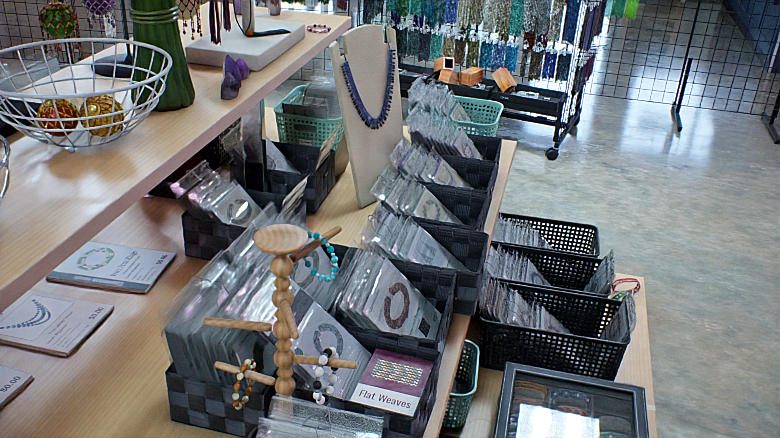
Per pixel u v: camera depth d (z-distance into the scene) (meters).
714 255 3.302
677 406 2.436
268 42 1.567
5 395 1.115
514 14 4.153
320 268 1.333
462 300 1.340
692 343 2.735
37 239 0.904
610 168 4.075
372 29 1.633
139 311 1.323
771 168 4.173
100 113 1.111
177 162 1.150
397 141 1.755
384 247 1.355
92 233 0.960
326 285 1.325
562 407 1.571
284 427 0.861
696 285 3.080
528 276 1.931
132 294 1.367
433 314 1.312
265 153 1.595
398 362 1.113
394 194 1.533
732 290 3.059
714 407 2.440
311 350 1.058
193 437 1.067
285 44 1.620
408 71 4.552
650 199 3.763
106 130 1.129
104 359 1.206
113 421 1.088
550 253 1.999
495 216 1.694
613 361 1.695
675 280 3.107
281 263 0.846
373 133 1.685
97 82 1.406
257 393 1.019
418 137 1.771
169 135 1.200
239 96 1.373
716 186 3.933
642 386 1.763
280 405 0.880
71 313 1.297
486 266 1.925
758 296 3.029
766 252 3.345
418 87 1.968
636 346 1.896
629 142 4.417
